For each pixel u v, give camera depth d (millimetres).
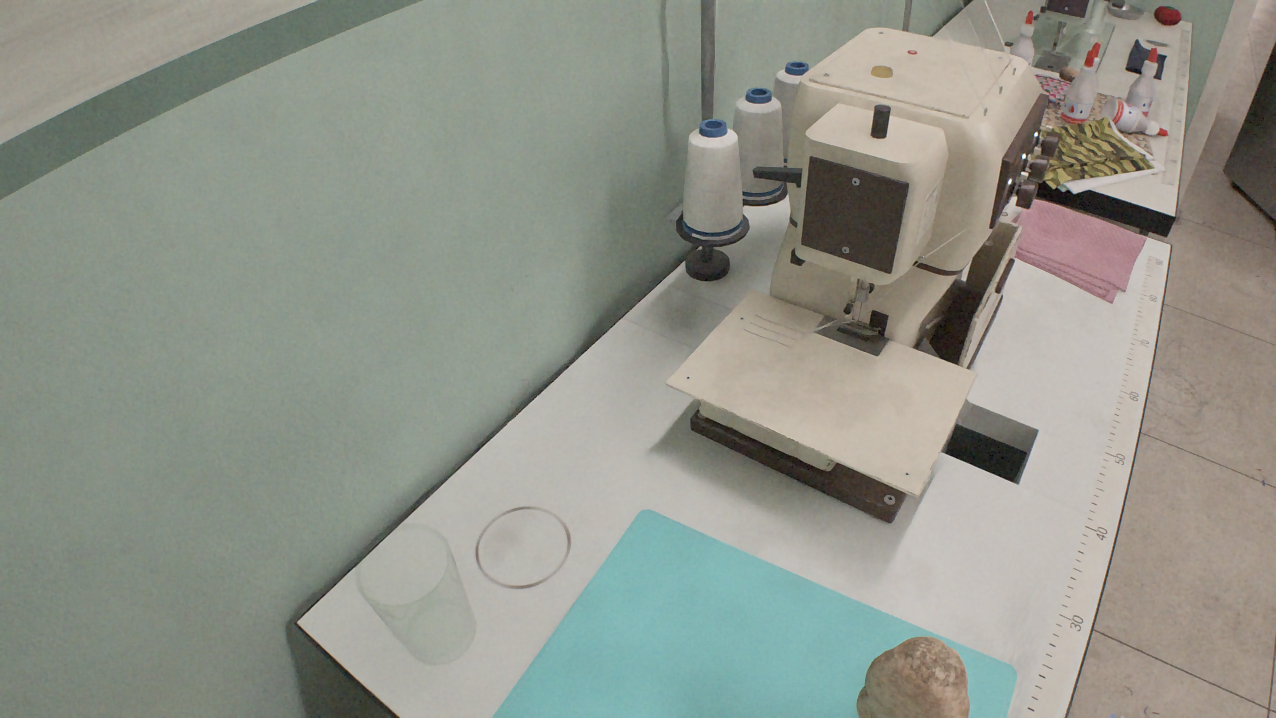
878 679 400
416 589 588
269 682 588
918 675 369
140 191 368
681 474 665
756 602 562
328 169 469
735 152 659
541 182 660
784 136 790
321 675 645
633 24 681
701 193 677
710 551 599
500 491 661
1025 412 695
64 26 301
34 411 355
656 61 736
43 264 335
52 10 293
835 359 637
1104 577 555
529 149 630
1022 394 714
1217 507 1441
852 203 541
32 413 354
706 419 687
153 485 437
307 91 433
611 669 528
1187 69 1387
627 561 597
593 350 797
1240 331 1859
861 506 618
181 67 361
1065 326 787
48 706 409
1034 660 510
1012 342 772
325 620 568
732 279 879
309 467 550
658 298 859
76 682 424
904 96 564
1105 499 612
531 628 559
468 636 555
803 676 515
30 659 390
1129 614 1285
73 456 383
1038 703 485
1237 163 2398
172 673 495
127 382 400
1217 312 1925
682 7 737
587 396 745
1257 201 2310
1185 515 1436
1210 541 1381
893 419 581
